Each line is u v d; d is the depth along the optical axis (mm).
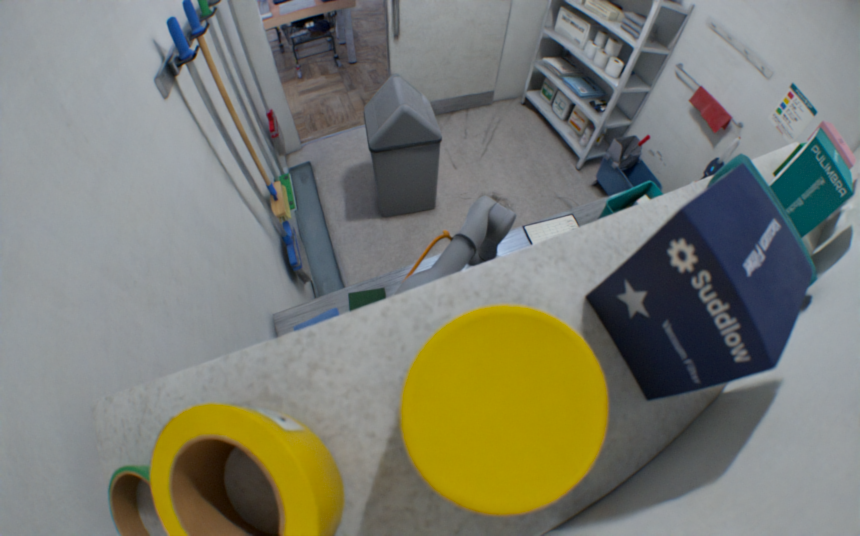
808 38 496
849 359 71
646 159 2084
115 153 323
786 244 127
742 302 109
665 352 171
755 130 1127
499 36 2061
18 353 106
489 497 127
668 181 1956
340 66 2963
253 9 1284
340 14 2842
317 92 2744
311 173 2270
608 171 2093
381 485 176
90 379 200
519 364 156
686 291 143
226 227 788
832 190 173
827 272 185
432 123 1545
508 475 132
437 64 2140
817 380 92
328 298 974
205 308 547
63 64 165
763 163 359
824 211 194
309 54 3114
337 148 2396
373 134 1521
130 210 358
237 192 961
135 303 329
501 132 2540
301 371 206
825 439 53
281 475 126
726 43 1034
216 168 801
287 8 2212
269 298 999
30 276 141
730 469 103
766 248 124
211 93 839
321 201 2167
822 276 192
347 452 184
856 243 144
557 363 157
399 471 181
